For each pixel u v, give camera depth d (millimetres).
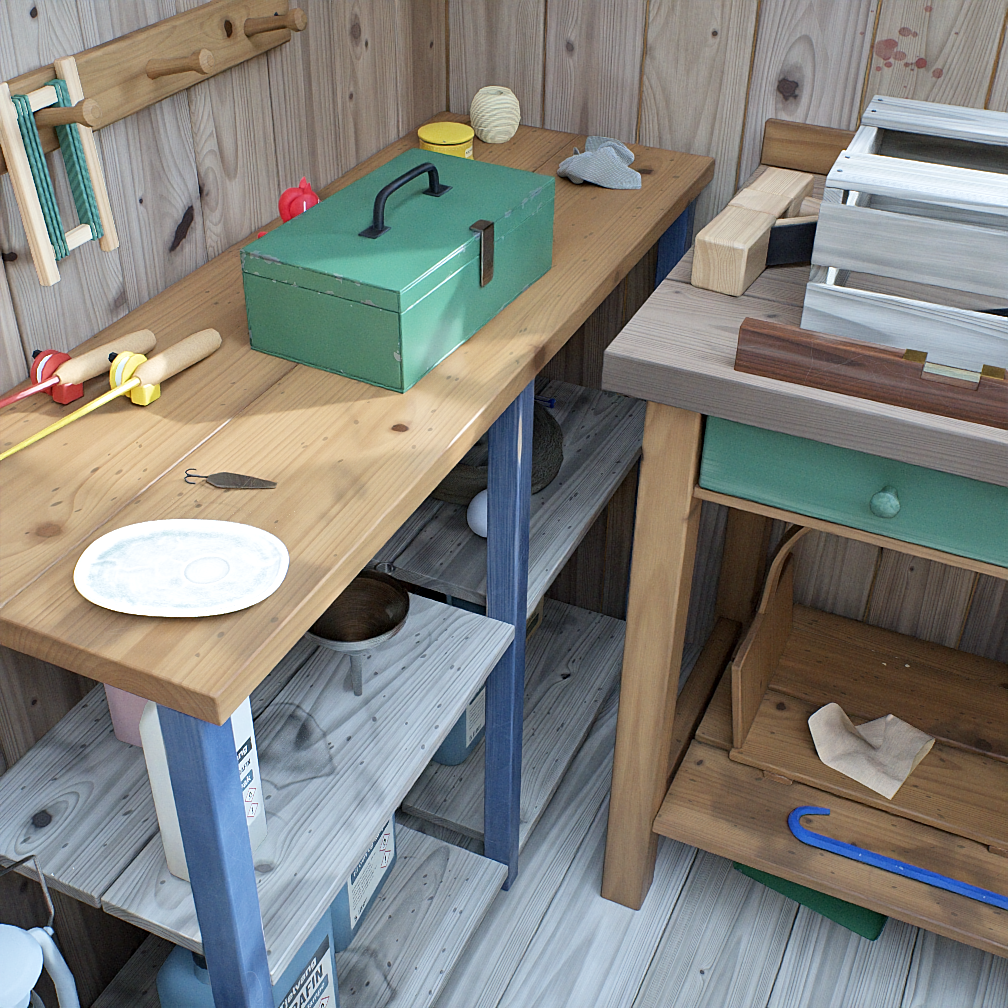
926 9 1557
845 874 1633
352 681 1416
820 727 1747
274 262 1209
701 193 1807
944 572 1965
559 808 1946
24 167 1113
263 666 934
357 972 1642
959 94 1594
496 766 1682
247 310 1259
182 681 895
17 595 968
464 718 1884
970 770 1747
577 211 1586
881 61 1612
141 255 1350
